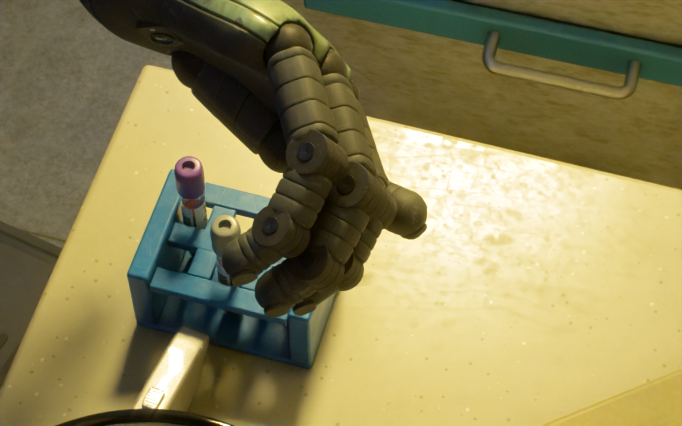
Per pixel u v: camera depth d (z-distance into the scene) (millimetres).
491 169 1032
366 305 982
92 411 946
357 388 953
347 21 1284
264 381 955
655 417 894
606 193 1023
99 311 979
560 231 1008
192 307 975
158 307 963
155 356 964
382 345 968
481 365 961
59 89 2186
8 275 1736
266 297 725
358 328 974
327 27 1296
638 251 1001
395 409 946
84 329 973
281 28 730
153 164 1034
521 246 1003
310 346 938
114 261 997
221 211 956
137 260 932
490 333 972
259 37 727
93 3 777
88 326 974
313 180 704
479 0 1226
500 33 1227
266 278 726
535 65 1269
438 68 1302
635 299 984
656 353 965
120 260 998
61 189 2104
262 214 708
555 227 1010
